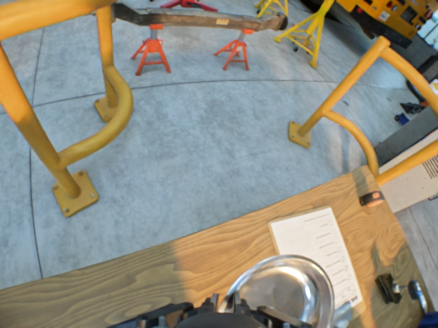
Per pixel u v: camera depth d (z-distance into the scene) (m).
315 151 1.927
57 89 1.440
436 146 0.986
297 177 1.714
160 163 1.424
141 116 1.549
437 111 1.009
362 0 2.930
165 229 1.242
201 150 1.563
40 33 1.667
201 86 1.876
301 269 0.242
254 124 1.841
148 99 1.640
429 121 1.609
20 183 1.074
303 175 1.744
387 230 0.639
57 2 0.385
